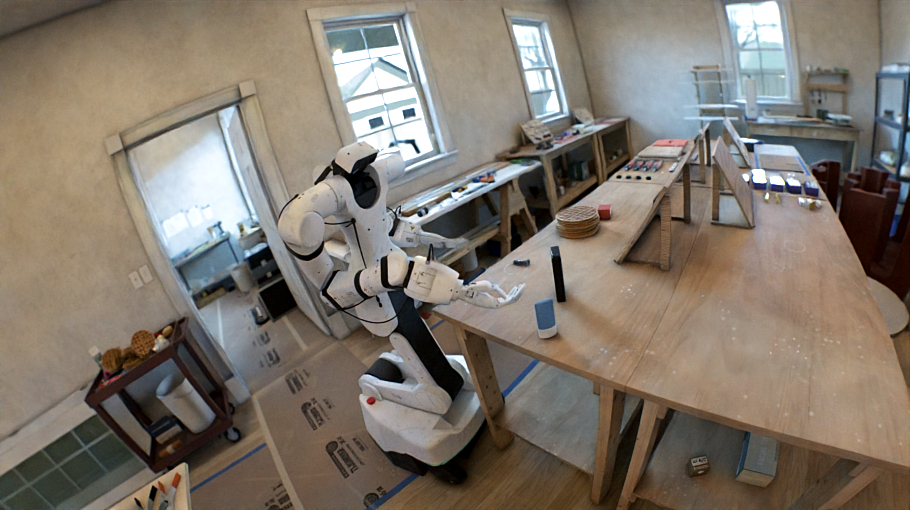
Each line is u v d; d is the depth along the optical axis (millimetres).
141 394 1445
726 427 819
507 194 2875
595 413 1122
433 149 3078
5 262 735
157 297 1556
